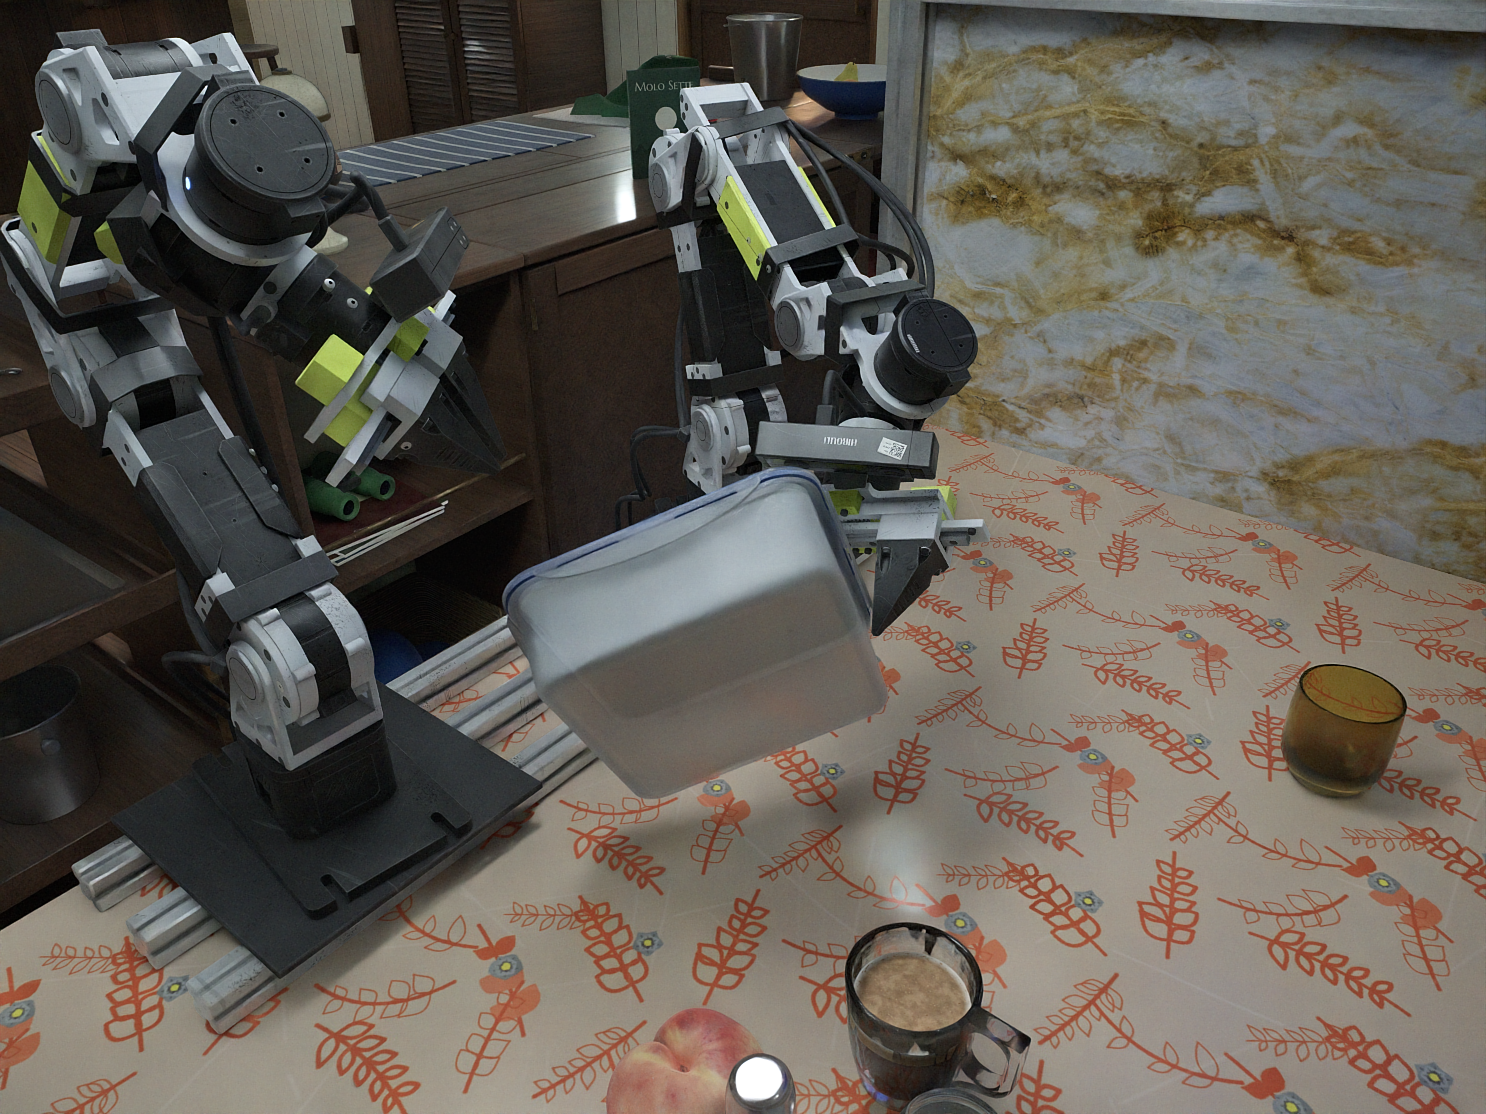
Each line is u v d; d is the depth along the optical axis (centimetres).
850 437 76.8
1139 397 132.5
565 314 181.7
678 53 487.7
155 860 80.6
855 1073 69.5
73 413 75.9
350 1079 69.5
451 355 67.2
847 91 252.7
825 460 77.0
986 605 114.4
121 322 75.3
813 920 79.8
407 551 173.0
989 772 92.9
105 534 166.6
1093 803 89.7
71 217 65.0
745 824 88.1
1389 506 119.8
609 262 185.2
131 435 74.3
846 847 85.9
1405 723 97.8
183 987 75.5
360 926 79.0
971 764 93.8
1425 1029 71.8
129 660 230.9
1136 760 94.0
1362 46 104.7
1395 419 115.9
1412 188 106.8
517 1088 68.9
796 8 450.3
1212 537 125.8
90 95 55.3
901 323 78.0
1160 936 78.3
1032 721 98.5
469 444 65.8
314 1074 69.9
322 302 61.1
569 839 86.9
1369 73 105.2
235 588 73.4
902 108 133.2
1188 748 95.3
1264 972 75.7
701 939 78.5
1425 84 102.8
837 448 76.9
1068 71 122.4
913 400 81.4
